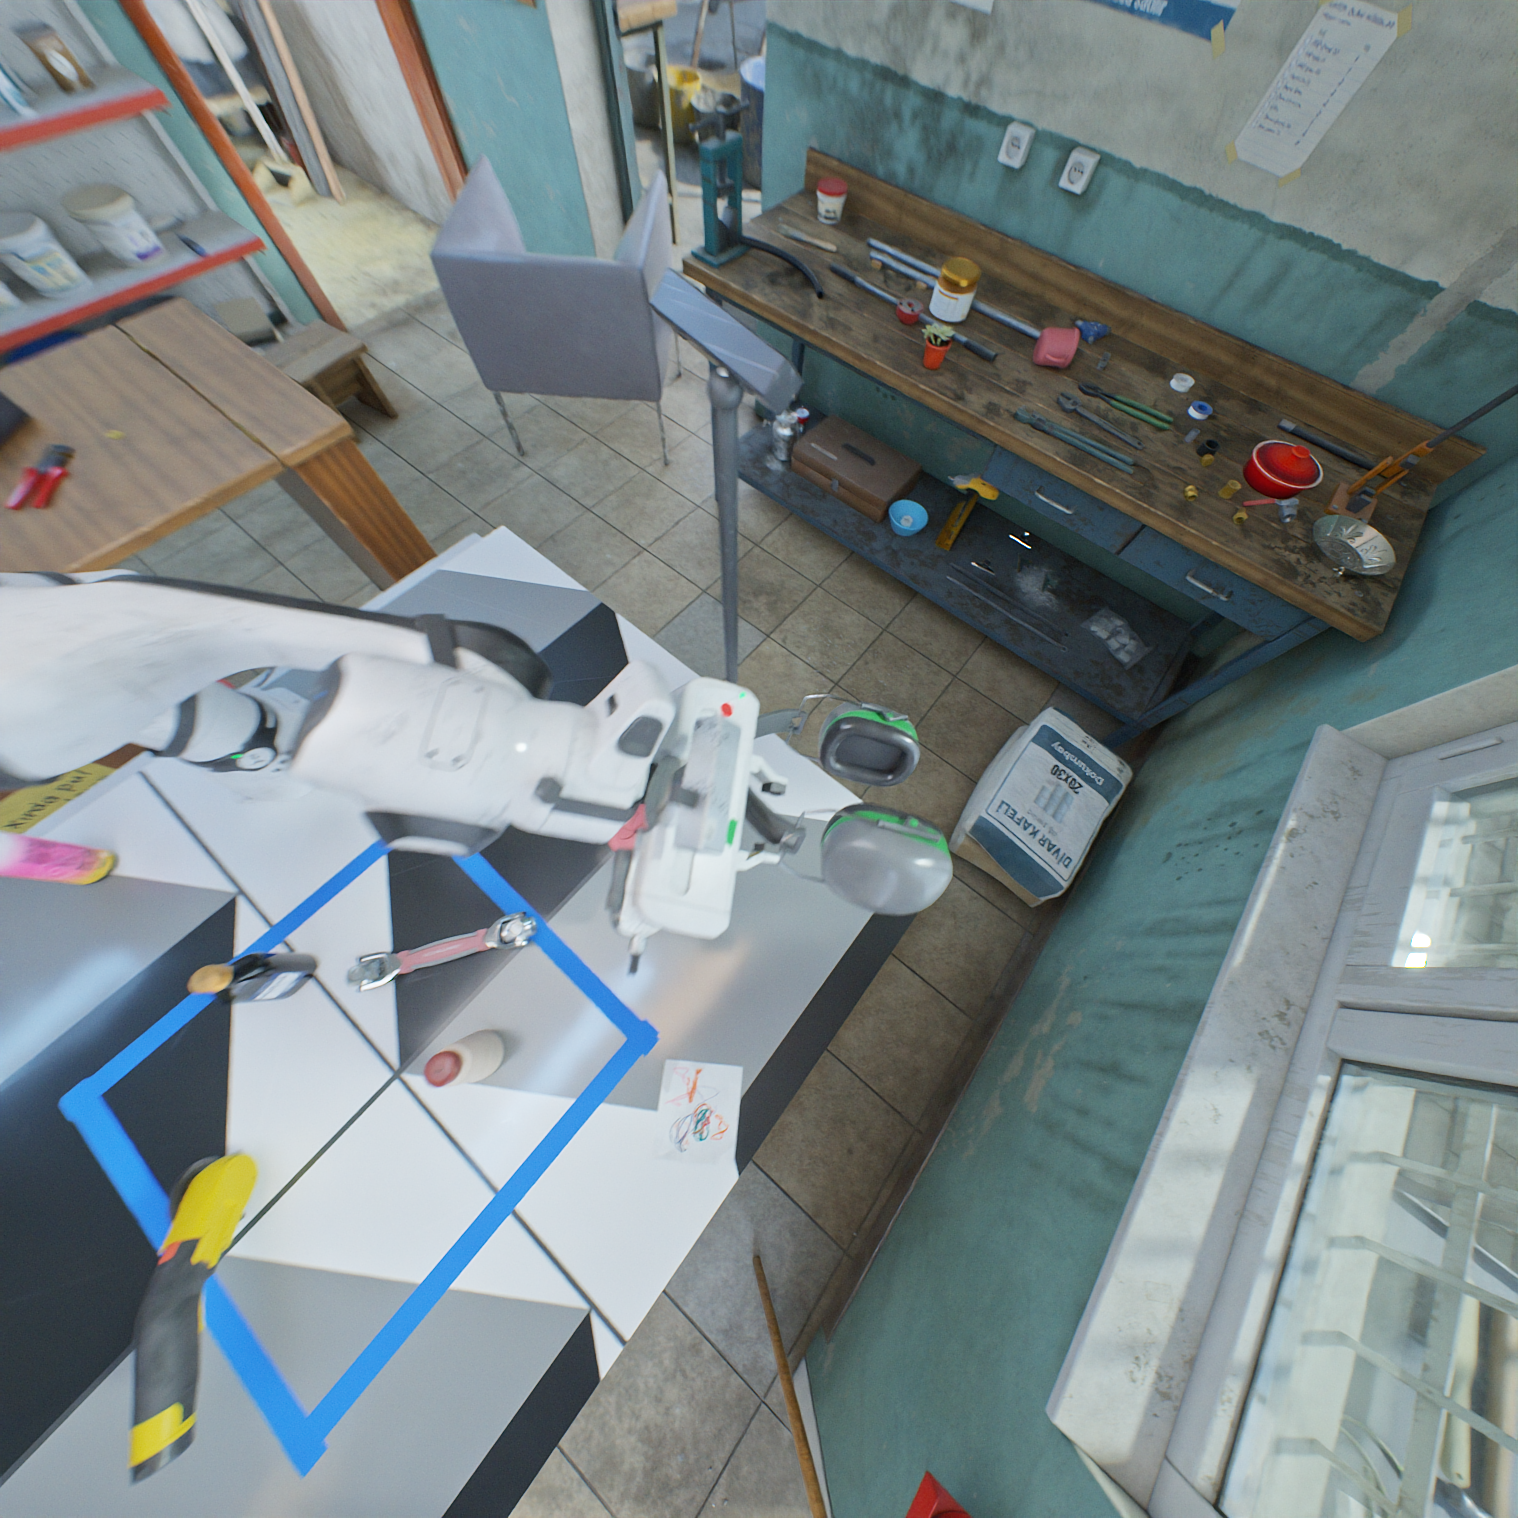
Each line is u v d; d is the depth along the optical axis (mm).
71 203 1715
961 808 1771
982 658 2019
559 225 2448
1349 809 1000
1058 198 1351
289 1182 648
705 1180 671
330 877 791
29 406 1020
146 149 1845
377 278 2763
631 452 2356
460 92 2269
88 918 751
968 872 1686
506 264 1661
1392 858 889
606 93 2088
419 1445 567
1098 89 1186
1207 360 1370
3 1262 605
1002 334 1419
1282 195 1132
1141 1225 728
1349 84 996
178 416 1031
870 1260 1228
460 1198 651
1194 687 1478
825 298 1440
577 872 814
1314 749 1052
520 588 1021
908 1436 840
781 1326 1233
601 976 758
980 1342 841
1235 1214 739
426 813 315
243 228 1983
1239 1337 657
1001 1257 918
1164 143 1182
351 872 795
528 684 400
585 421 2420
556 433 2378
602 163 2228
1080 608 1862
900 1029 1495
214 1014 713
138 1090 675
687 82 3457
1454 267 1064
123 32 1705
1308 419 1330
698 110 3276
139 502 942
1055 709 1679
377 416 2356
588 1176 666
